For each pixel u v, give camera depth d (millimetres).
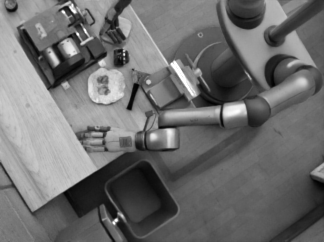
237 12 1995
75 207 2540
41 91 1501
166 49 2850
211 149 2826
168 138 1666
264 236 2819
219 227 2789
